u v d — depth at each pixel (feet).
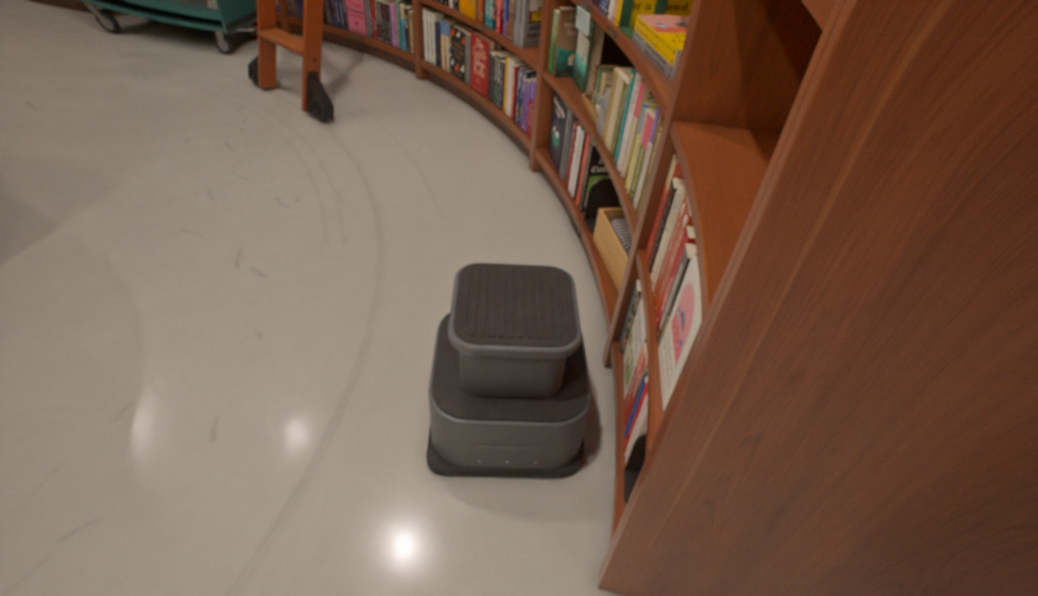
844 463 2.103
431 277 5.515
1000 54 1.168
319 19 7.344
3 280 5.086
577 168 5.932
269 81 8.461
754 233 1.559
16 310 4.824
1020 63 1.175
